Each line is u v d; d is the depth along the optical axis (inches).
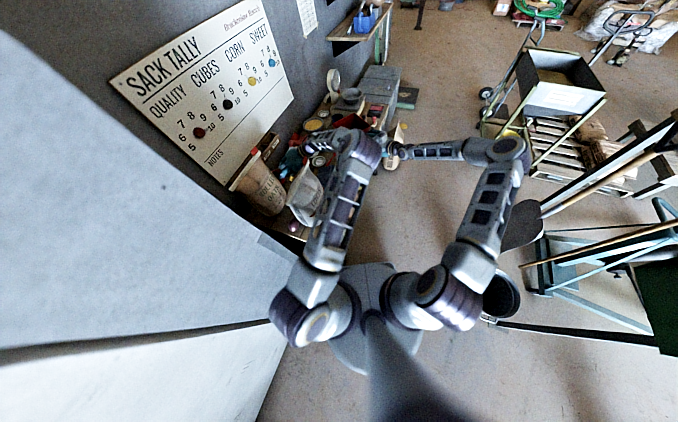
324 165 50.32
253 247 27.22
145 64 20.73
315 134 34.38
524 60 64.30
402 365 4.94
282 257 36.54
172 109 24.99
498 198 18.87
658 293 21.07
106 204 11.10
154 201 13.85
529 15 156.71
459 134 97.77
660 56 120.63
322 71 61.85
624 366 44.73
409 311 19.74
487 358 51.30
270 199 38.41
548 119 96.23
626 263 41.16
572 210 70.22
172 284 16.71
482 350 52.48
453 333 55.73
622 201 69.07
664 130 25.94
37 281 8.68
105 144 10.40
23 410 10.14
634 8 128.81
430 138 98.41
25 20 12.70
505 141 21.44
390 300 23.00
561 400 43.63
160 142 25.26
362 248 72.89
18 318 8.22
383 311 23.88
